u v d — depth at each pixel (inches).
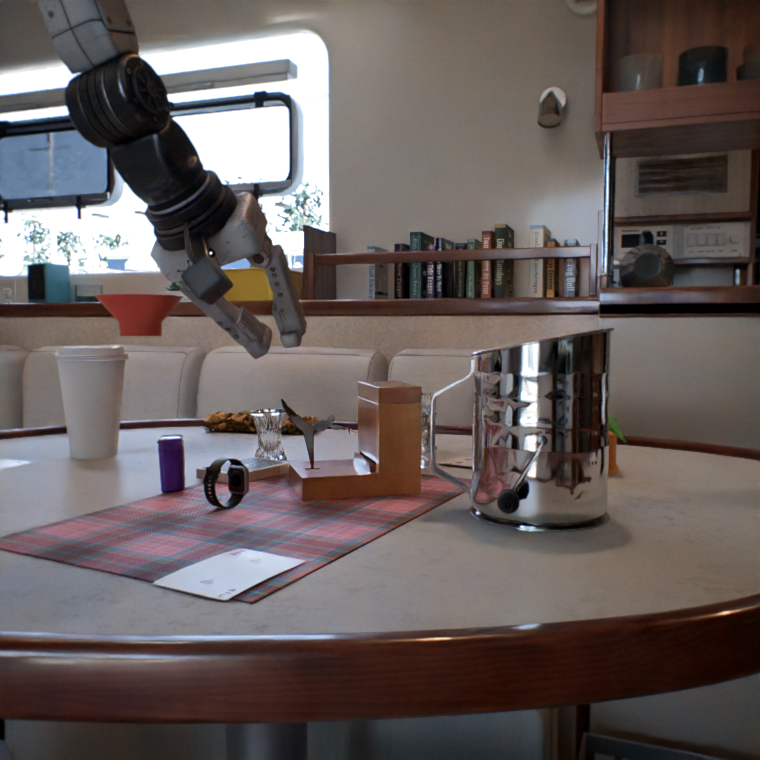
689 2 53.26
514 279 77.96
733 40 52.52
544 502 24.31
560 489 24.27
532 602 18.12
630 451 40.28
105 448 38.04
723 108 45.84
